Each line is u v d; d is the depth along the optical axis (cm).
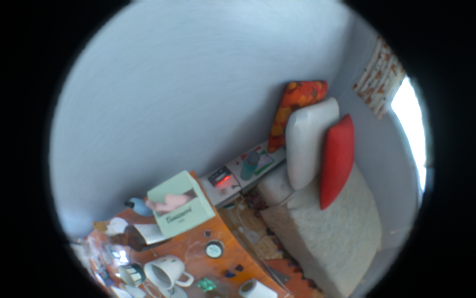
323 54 28.1
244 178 61.8
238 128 47.6
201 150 44.4
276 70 29.6
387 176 34.9
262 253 75.4
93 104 6.1
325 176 42.1
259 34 15.5
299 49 23.2
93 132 9.1
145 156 27.2
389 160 31.5
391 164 29.1
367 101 36.6
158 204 13.8
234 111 37.4
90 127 7.8
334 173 38.6
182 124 28.6
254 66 24.8
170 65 13.9
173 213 18.1
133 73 9.8
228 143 52.9
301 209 50.9
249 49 19.1
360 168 70.6
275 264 68.2
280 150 77.8
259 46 19.1
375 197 51.0
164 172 39.5
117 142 16.8
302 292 41.3
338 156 35.3
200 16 7.2
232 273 19.2
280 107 43.5
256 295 11.7
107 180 19.2
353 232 38.6
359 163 70.7
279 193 55.8
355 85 40.7
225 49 16.9
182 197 18.5
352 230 39.8
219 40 14.2
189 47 12.8
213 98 27.9
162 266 12.1
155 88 15.8
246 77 27.3
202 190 30.5
